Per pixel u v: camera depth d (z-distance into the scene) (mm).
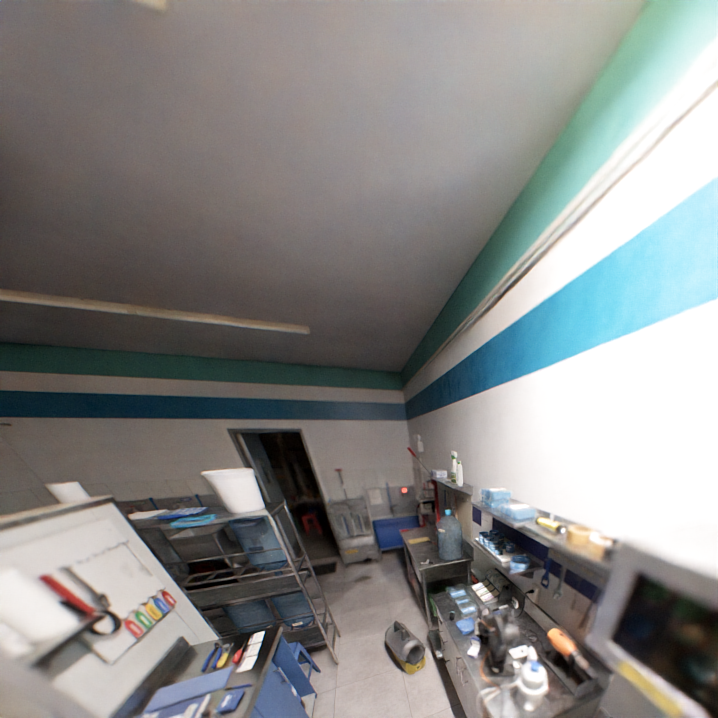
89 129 809
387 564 4349
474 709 1530
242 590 1989
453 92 737
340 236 1250
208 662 1379
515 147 879
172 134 826
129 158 893
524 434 1362
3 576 748
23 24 605
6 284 1574
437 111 779
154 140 842
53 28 612
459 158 911
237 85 715
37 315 1953
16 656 758
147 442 3107
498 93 741
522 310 1176
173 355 2871
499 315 1339
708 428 655
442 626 1961
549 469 1240
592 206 798
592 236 818
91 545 1089
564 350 1011
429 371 2559
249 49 650
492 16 606
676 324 669
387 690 2160
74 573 986
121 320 2054
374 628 2874
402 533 3230
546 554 1413
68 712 535
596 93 723
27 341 2434
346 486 4198
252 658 1397
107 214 1108
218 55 659
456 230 1226
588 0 586
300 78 703
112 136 829
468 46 651
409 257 1401
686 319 649
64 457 2914
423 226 1199
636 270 726
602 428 931
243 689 1212
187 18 601
